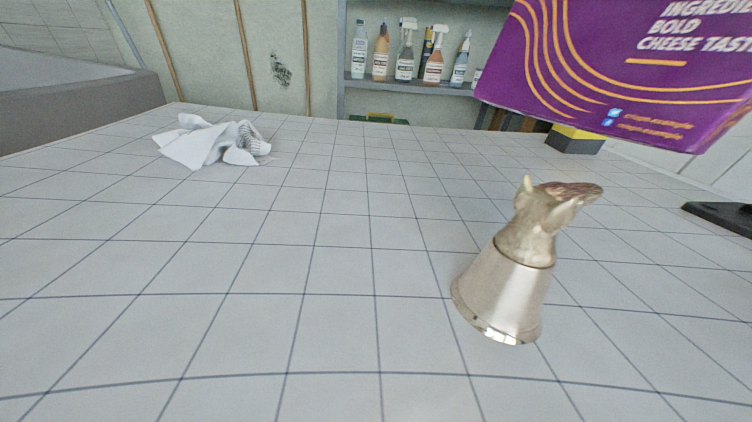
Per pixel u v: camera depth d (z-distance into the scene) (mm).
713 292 277
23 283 218
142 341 186
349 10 1443
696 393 197
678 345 224
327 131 578
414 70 1606
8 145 580
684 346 224
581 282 267
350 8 1439
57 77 932
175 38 1491
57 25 1254
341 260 259
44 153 376
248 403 160
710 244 343
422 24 1490
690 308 257
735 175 1004
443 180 429
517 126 1828
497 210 365
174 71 1530
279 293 222
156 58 1538
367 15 1457
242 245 264
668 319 244
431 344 198
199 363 176
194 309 205
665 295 266
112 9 1318
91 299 209
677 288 276
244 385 167
